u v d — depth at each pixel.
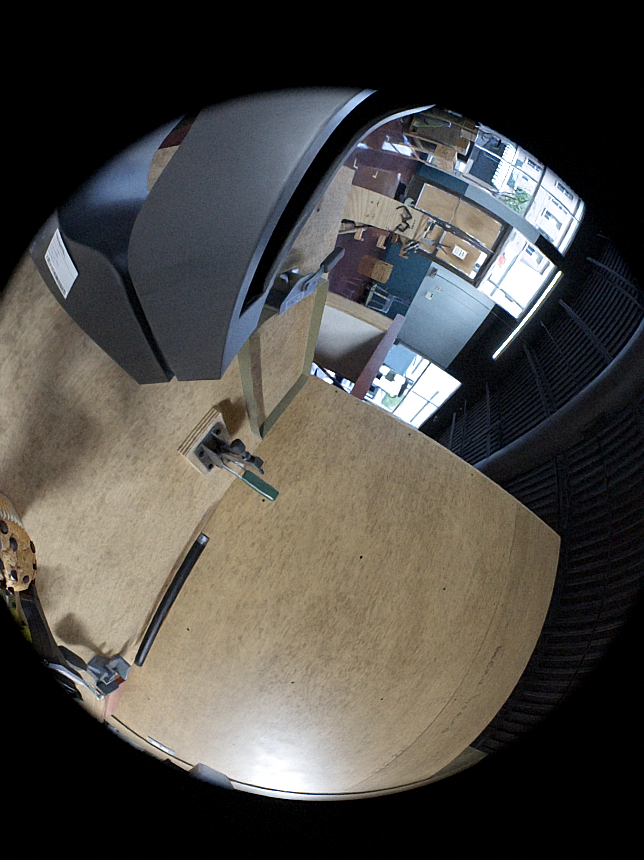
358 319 0.984
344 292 3.184
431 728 0.220
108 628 0.156
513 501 0.679
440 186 1.725
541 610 0.463
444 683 0.341
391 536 0.552
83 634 0.087
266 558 0.478
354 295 3.786
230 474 0.499
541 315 2.620
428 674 0.365
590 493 1.206
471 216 1.995
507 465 2.281
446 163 0.807
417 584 0.502
